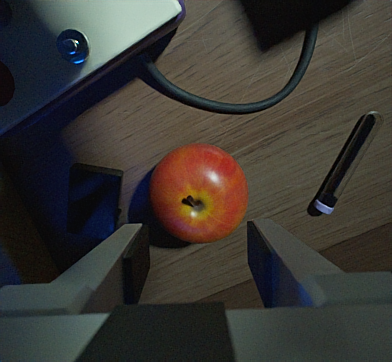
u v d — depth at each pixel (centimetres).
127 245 9.6
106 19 17.4
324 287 5.6
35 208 27.9
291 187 27.2
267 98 24.3
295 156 26.2
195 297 31.3
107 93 24.5
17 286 6.1
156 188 21.4
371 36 23.0
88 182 25.7
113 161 26.4
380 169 26.6
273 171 26.7
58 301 5.5
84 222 26.9
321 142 25.8
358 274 6.0
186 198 21.0
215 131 25.5
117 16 17.3
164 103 24.7
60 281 7.1
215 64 23.7
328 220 28.3
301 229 28.6
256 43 23.2
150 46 23.3
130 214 28.1
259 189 27.3
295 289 6.8
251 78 24.1
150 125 25.3
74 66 18.2
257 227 11.1
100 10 17.2
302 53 23.4
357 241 28.1
